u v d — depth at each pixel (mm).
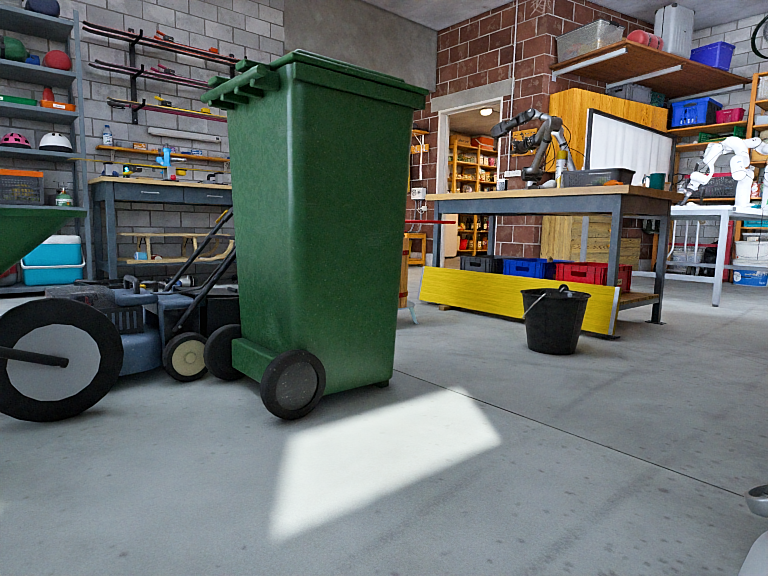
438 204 3383
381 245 1521
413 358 2035
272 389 1304
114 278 3571
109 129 3891
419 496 996
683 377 1851
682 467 1143
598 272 2699
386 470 1099
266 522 898
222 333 1644
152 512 921
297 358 1345
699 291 4569
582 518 932
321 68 1282
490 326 2731
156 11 4084
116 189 3520
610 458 1180
